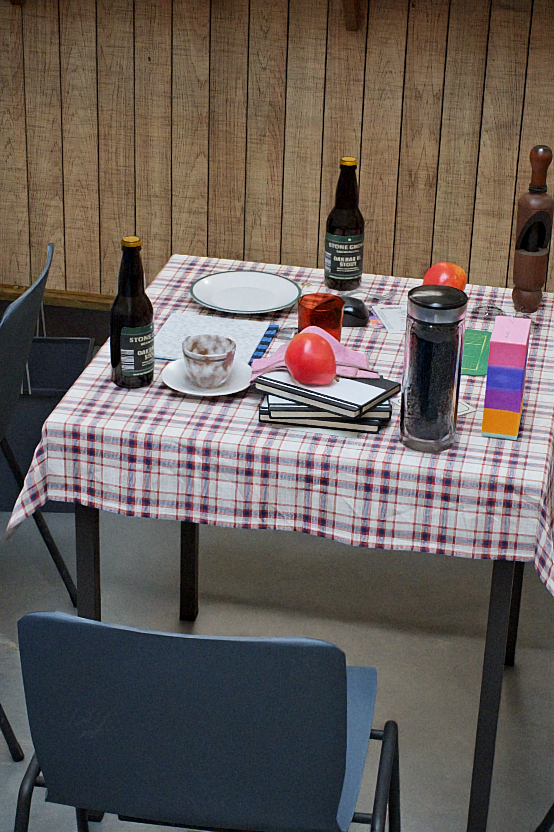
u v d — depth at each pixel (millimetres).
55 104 4270
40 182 4369
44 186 4371
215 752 1981
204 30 4110
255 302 2867
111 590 3443
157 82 4190
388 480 2373
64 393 3585
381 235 4238
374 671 2407
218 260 3061
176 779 2022
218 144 4225
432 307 2302
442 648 3288
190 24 4111
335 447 2407
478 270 4224
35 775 2215
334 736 1957
